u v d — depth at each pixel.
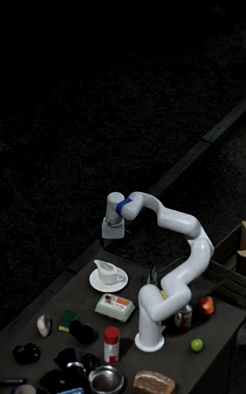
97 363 3.578
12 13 7.623
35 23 7.930
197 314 3.818
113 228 3.712
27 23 7.744
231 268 5.444
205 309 3.766
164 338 3.698
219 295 5.273
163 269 4.858
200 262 3.444
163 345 3.664
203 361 3.593
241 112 6.820
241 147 6.615
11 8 7.599
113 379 3.474
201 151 6.366
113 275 3.912
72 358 3.458
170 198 6.074
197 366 3.571
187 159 6.278
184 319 3.696
